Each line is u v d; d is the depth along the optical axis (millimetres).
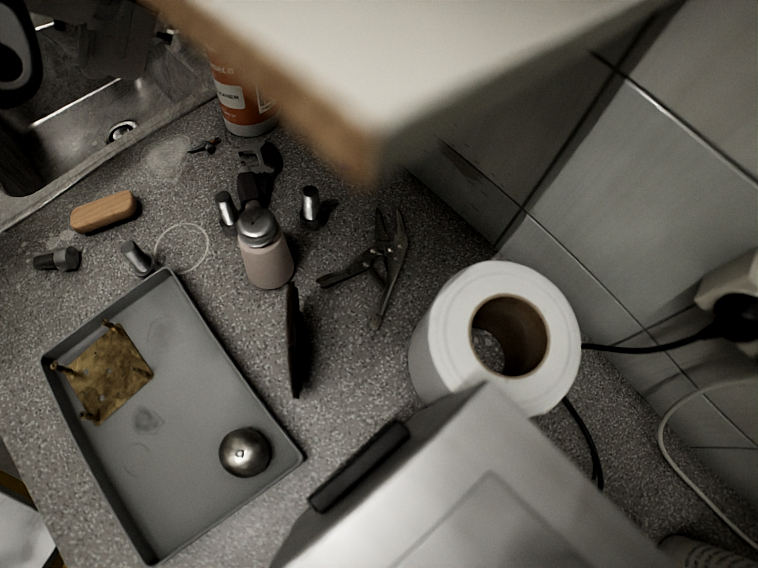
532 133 349
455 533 180
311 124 78
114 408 368
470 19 85
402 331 448
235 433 361
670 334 351
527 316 376
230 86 453
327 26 77
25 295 410
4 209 455
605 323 426
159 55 687
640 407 433
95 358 387
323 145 80
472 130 407
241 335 427
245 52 78
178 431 371
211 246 468
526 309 370
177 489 345
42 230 450
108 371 385
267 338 429
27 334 391
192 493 346
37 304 408
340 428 397
